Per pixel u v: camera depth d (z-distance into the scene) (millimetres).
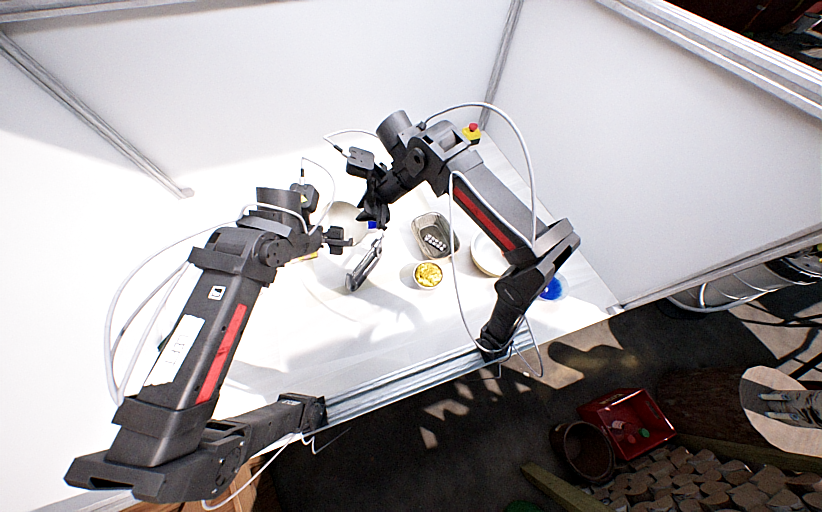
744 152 448
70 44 580
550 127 824
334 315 749
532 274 302
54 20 545
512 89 934
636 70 562
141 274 715
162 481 196
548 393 1412
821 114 353
